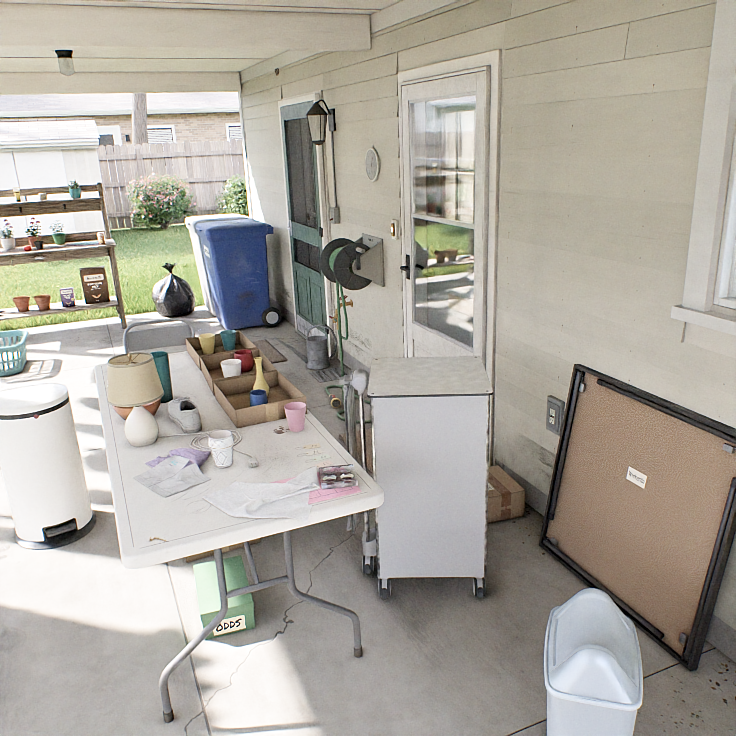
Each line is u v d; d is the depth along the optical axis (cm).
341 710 220.2
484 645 245.7
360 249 430.3
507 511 323.3
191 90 690.9
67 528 317.1
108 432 255.3
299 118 545.9
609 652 172.5
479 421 247.4
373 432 249.8
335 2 365.3
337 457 228.0
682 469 234.6
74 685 234.8
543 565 289.4
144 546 181.8
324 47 399.7
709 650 240.3
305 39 394.2
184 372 318.9
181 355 344.8
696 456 229.3
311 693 227.5
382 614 263.7
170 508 200.2
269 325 672.5
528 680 229.3
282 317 710.9
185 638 255.1
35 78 635.1
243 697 226.9
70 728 217.5
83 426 452.9
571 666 173.6
